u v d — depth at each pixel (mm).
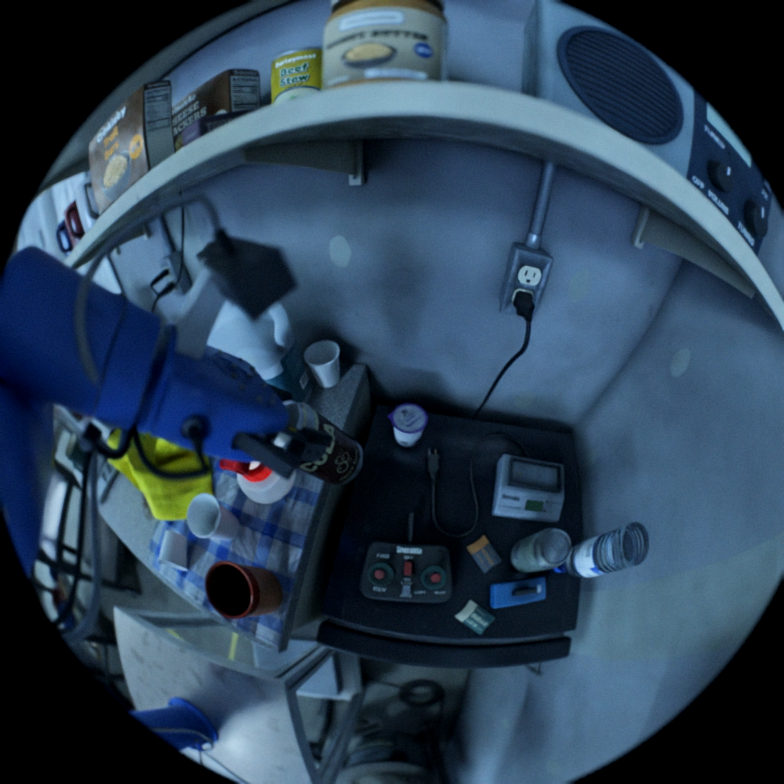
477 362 538
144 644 148
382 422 577
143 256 401
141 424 107
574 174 222
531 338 462
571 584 350
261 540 353
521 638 306
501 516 451
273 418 168
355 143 241
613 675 152
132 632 151
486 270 382
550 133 62
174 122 104
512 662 269
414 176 285
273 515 383
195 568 296
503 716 319
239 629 247
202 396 121
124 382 82
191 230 361
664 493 265
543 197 253
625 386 434
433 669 736
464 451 538
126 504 331
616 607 261
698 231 79
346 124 92
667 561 201
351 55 51
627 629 202
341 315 506
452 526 442
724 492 137
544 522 437
